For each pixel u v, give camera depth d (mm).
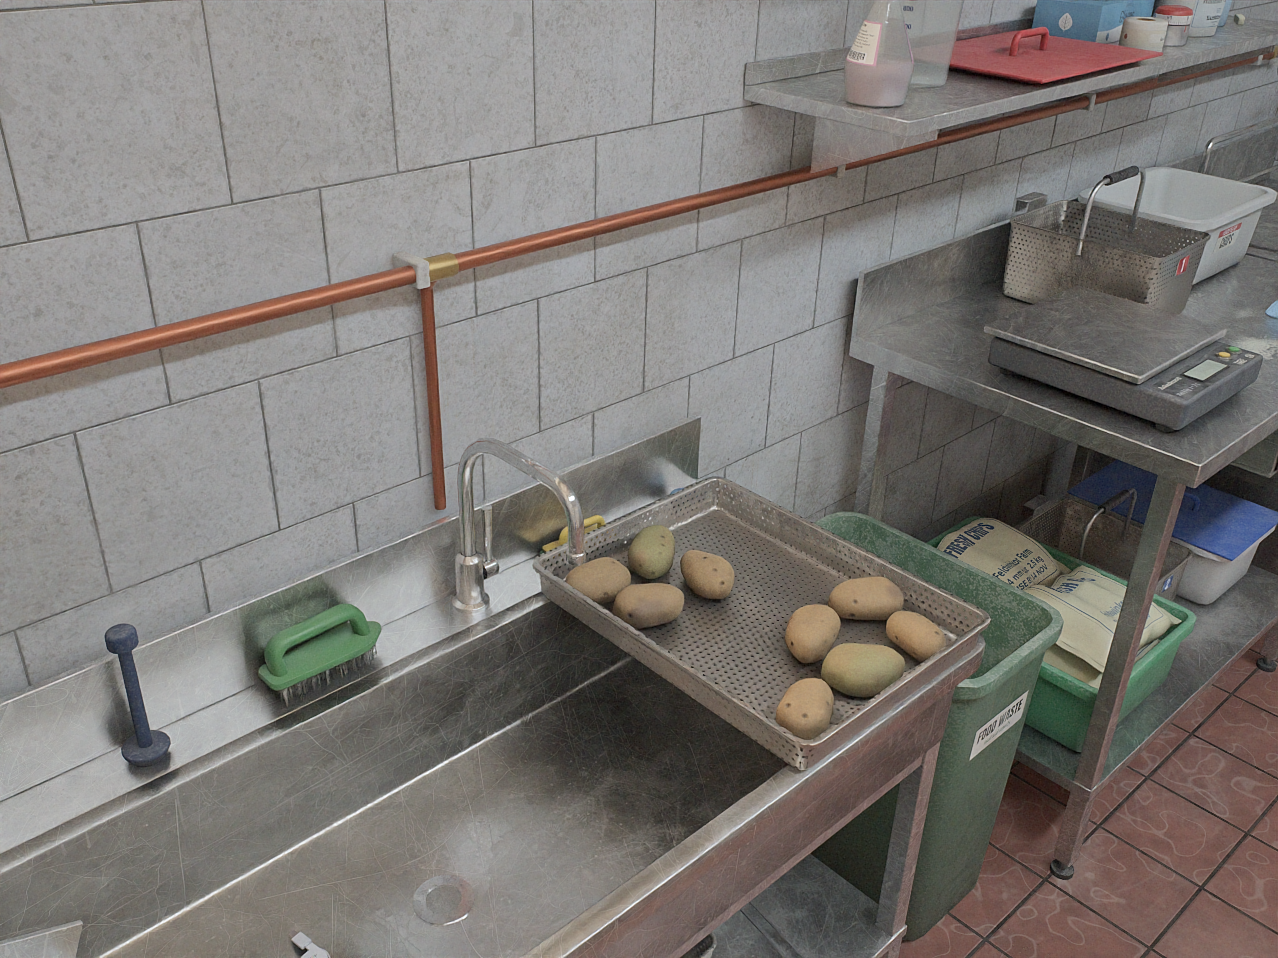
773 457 2139
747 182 1742
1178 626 2246
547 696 1703
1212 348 1934
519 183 1505
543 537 1727
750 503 1800
